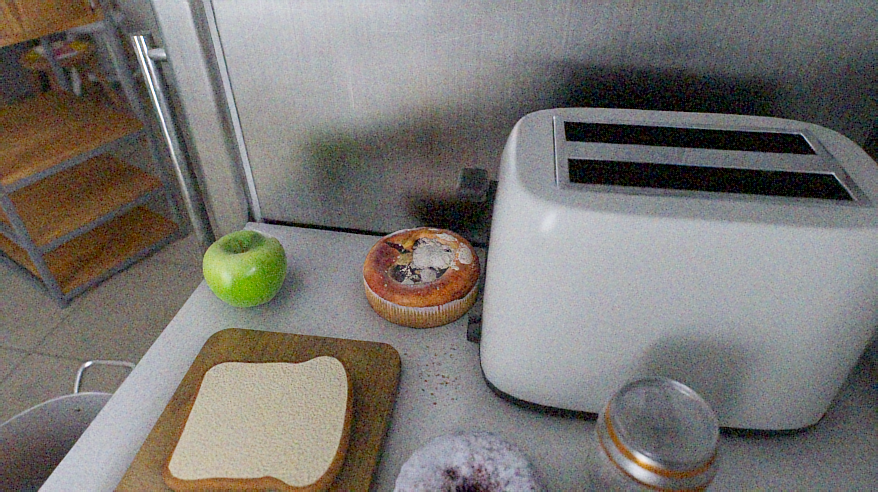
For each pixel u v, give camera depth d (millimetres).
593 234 334
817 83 451
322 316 529
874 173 362
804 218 323
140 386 466
